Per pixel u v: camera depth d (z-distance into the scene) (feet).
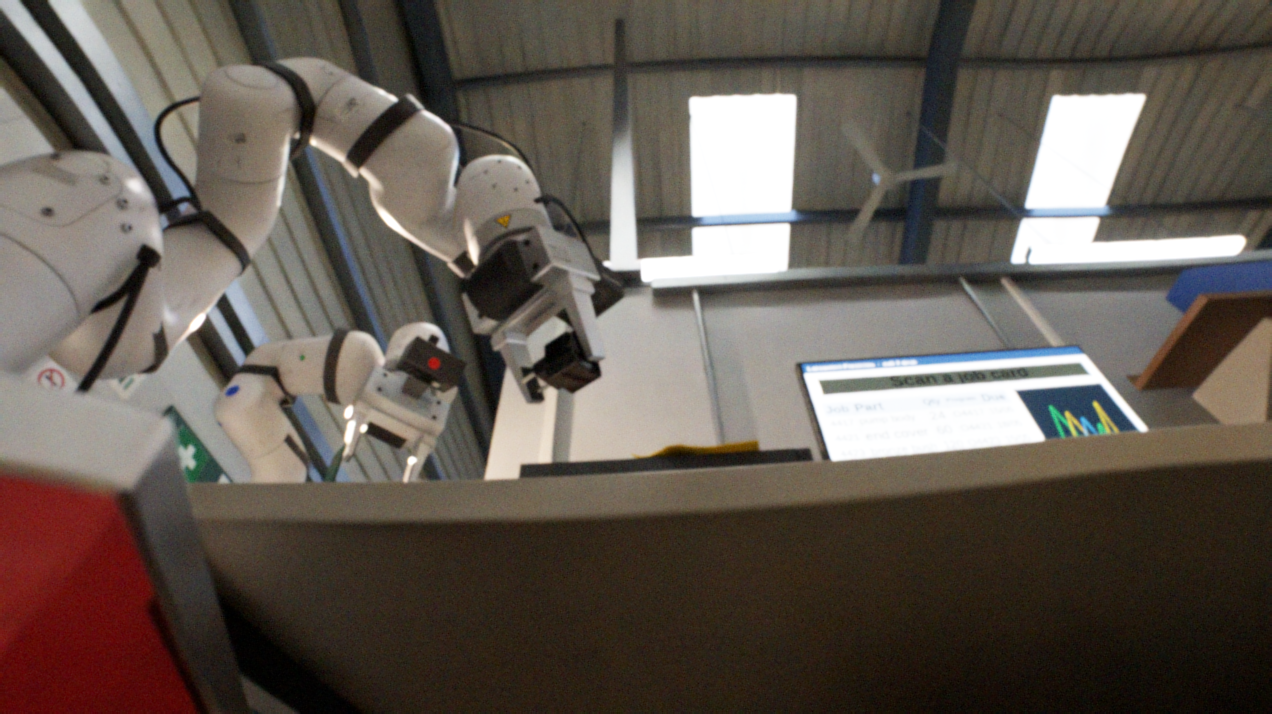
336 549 0.972
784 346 4.900
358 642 1.257
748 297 5.439
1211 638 1.405
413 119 1.695
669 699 1.504
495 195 1.694
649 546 0.955
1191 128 17.823
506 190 1.705
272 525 0.927
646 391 4.622
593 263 1.720
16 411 0.250
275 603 1.135
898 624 1.220
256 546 0.976
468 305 1.718
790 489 0.909
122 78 5.858
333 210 11.410
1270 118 17.761
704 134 18.467
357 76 12.263
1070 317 4.928
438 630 1.191
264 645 1.248
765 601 1.104
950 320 5.009
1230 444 0.883
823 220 19.412
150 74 6.589
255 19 8.161
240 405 2.250
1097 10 15.640
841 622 1.192
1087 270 5.296
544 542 0.944
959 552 1.013
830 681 1.458
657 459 2.760
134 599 0.282
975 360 3.083
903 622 1.215
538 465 2.780
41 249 0.855
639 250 20.866
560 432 4.365
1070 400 2.801
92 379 0.932
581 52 17.002
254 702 1.297
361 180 12.585
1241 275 4.103
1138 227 19.896
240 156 1.504
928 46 16.639
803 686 1.474
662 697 1.491
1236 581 1.164
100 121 5.539
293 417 9.299
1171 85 17.131
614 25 16.361
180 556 0.331
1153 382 3.980
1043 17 15.894
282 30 9.312
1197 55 16.044
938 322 4.999
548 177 19.272
